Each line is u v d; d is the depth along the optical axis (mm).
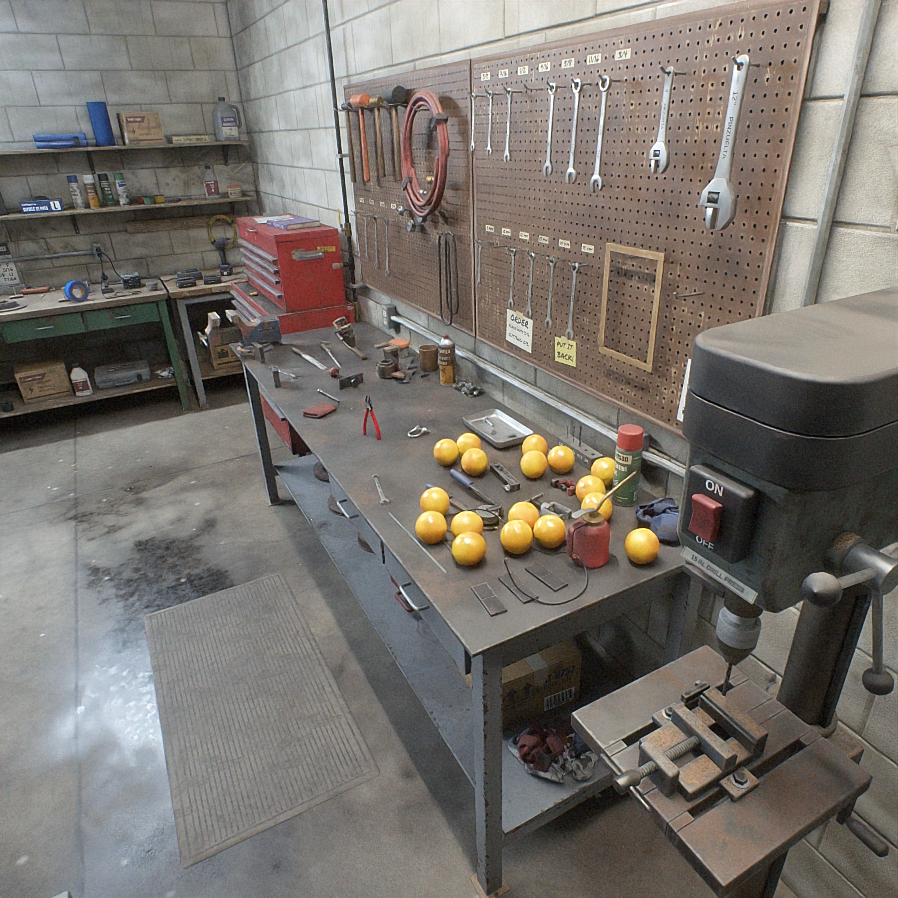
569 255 1799
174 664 2455
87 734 2186
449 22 2089
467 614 1335
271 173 4487
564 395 2026
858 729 1372
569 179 1651
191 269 4698
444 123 2125
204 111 4635
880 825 1378
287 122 3878
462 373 2617
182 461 4007
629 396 1720
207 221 4900
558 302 1896
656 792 893
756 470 668
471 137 2096
